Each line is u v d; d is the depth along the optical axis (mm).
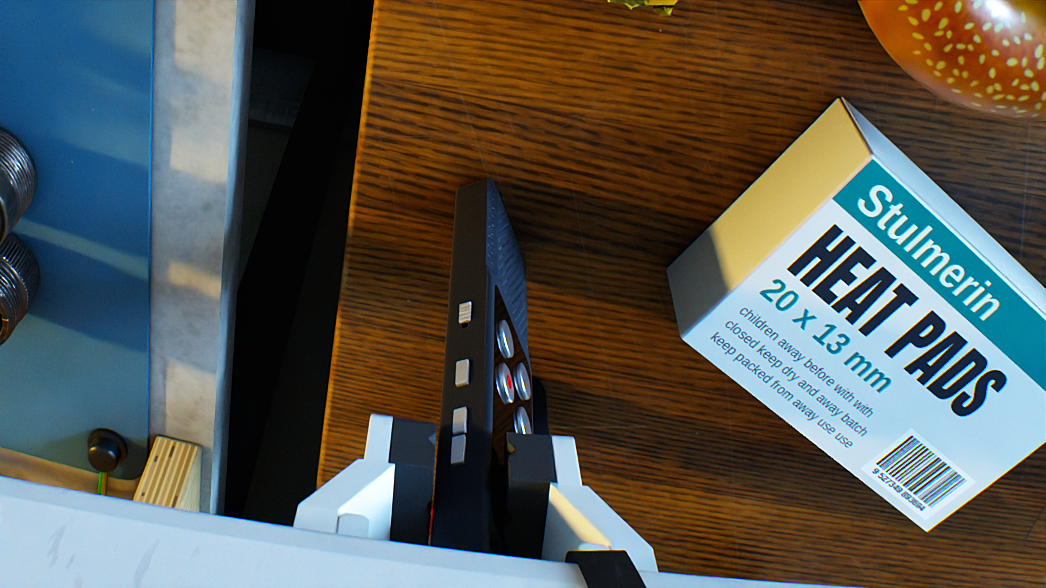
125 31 285
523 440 196
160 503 323
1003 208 261
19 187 298
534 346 305
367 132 286
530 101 274
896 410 258
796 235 243
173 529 154
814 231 242
